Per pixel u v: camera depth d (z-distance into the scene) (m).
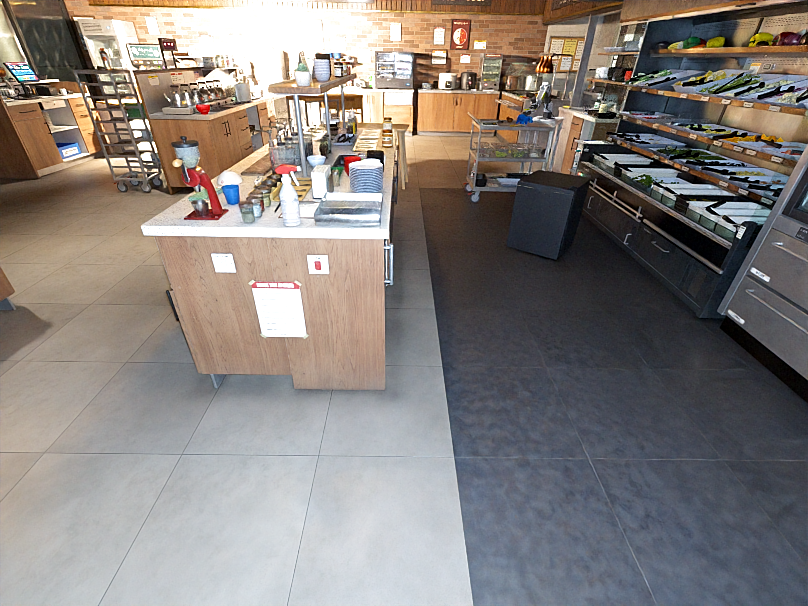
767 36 2.734
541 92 4.587
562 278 3.145
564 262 3.394
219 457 1.699
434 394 2.039
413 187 5.262
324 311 1.787
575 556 1.385
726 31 3.387
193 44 8.369
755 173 2.920
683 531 1.466
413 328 2.531
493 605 1.257
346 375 2.000
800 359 2.012
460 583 1.308
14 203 4.440
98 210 4.294
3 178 5.286
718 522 1.497
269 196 1.835
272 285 1.710
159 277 3.044
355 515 1.495
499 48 8.410
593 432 1.848
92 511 1.491
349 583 1.302
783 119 2.871
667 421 1.913
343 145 3.023
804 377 1.992
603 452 1.755
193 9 8.044
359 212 1.661
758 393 2.086
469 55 8.475
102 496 1.541
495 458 1.719
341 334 1.858
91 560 1.347
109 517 1.473
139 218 4.110
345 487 1.591
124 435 1.788
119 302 2.732
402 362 2.248
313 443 1.769
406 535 1.436
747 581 1.328
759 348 2.305
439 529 1.456
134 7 8.025
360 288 1.721
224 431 1.816
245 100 5.657
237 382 2.088
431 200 4.798
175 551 1.376
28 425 1.826
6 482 1.584
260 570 1.330
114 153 6.689
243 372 1.989
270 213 1.706
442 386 2.089
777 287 2.139
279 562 1.352
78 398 1.973
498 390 2.071
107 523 1.454
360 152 2.815
